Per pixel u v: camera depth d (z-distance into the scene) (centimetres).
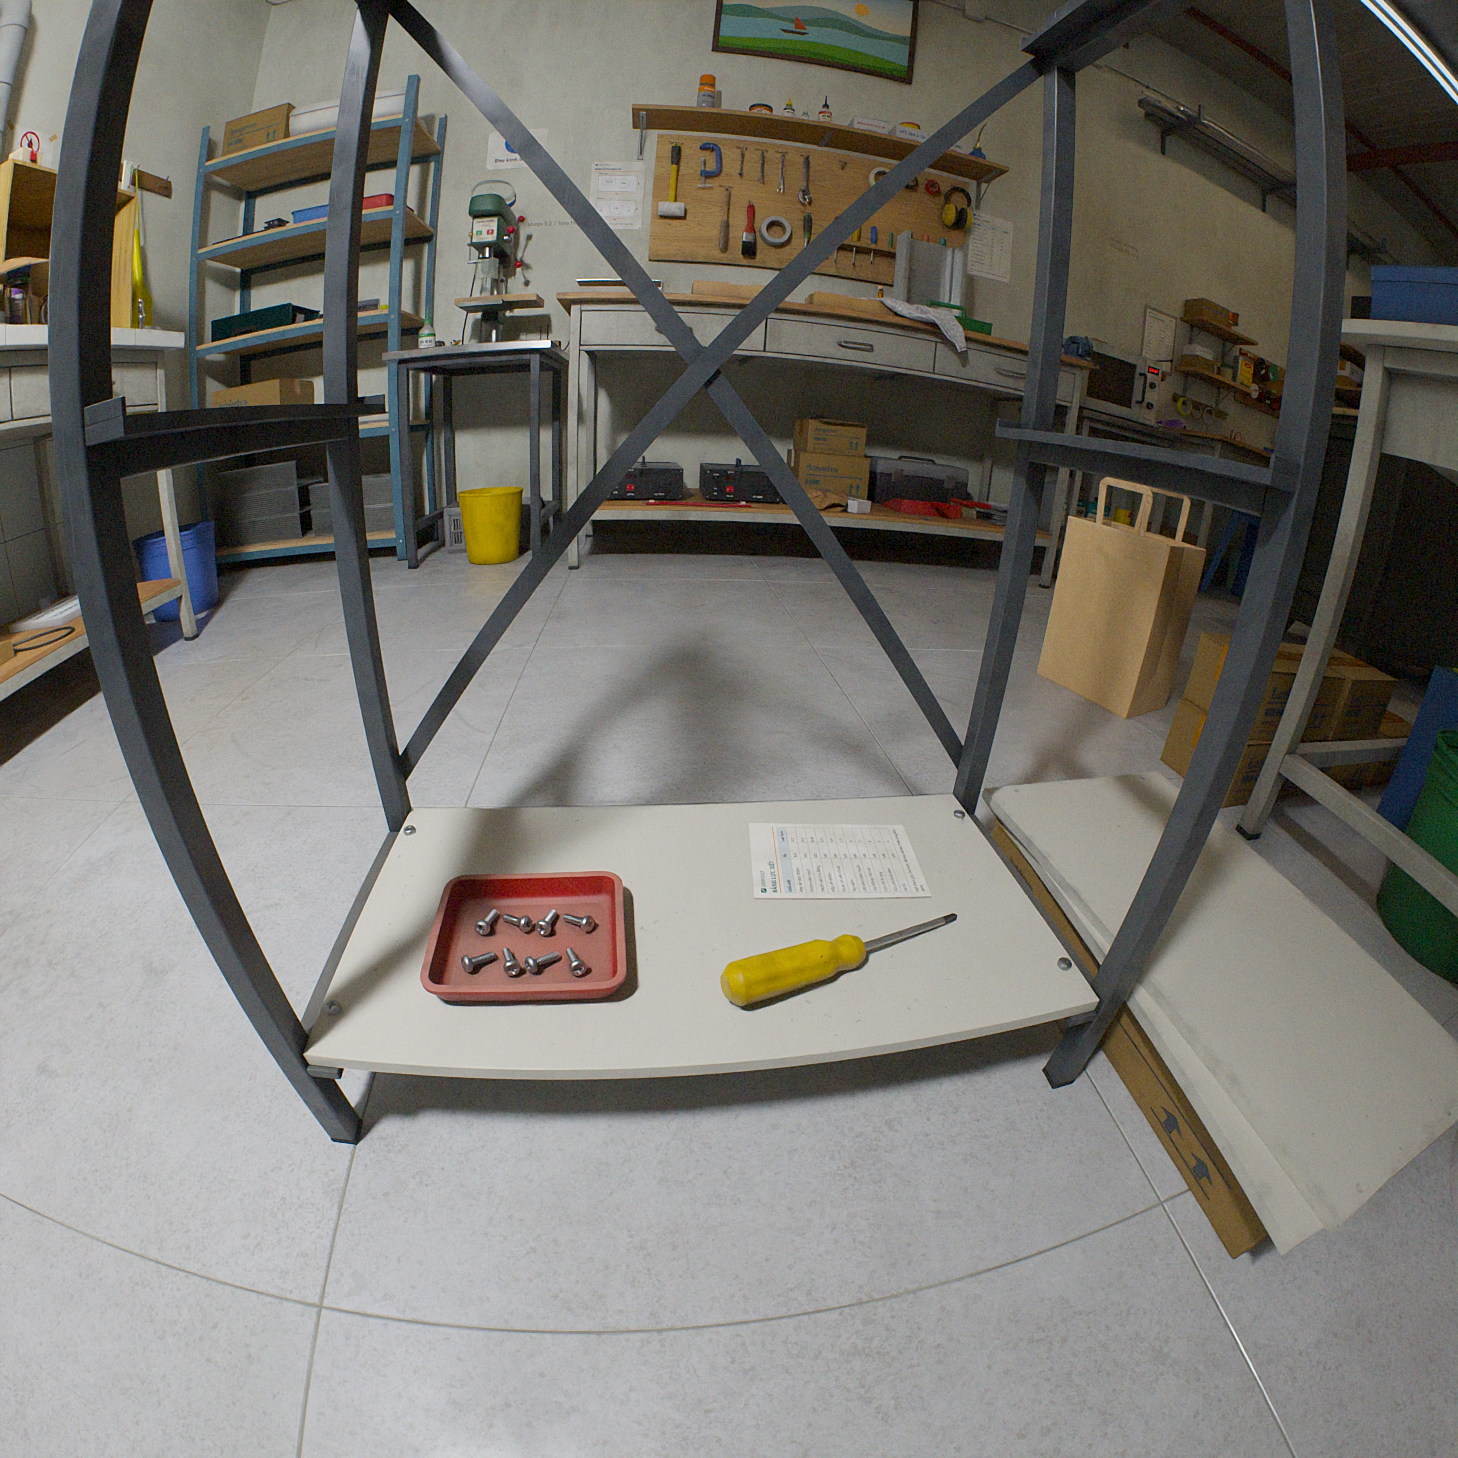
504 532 195.9
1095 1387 23.4
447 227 184.0
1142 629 110.2
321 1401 19.2
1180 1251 30.9
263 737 88.1
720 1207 36.8
